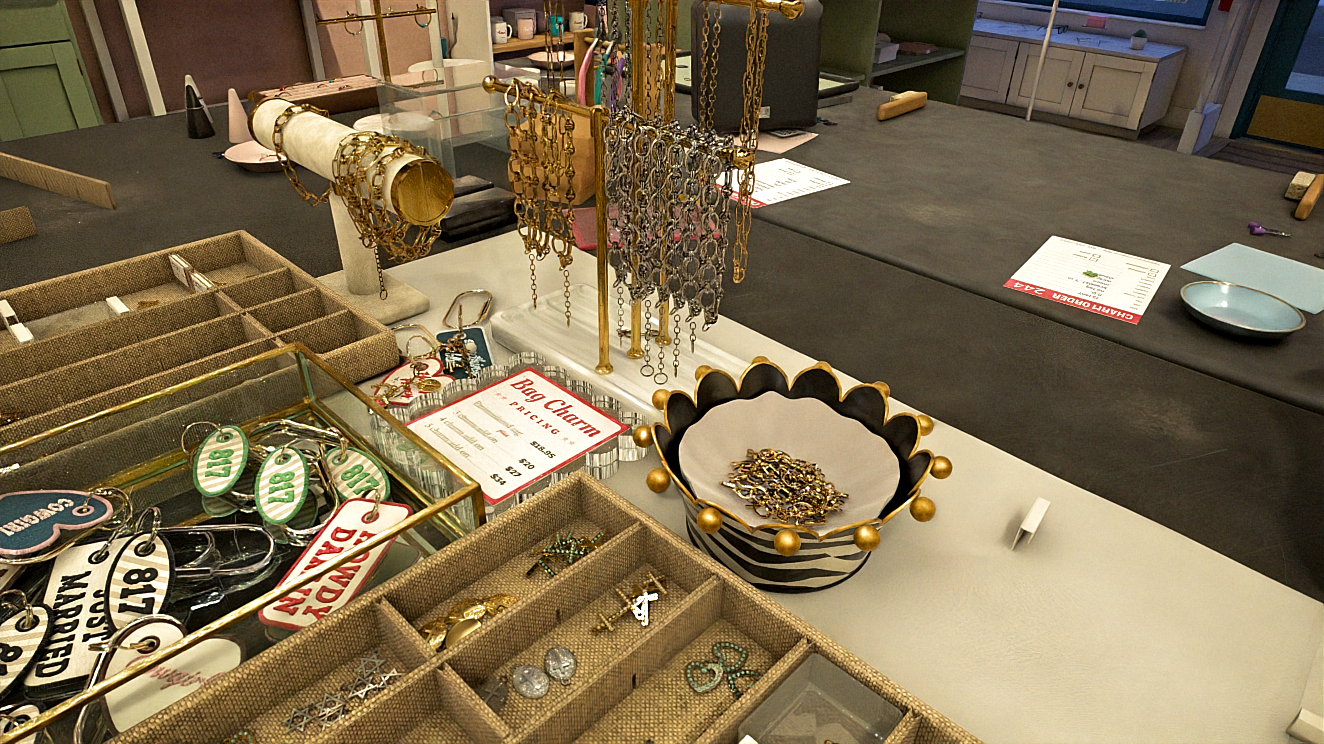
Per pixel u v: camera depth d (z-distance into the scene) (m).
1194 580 0.393
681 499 0.436
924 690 0.336
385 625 0.332
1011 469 0.465
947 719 0.290
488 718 0.289
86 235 0.725
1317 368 0.572
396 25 3.887
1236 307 0.642
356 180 0.503
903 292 0.662
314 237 0.731
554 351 0.525
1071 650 0.355
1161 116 4.708
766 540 0.349
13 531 0.362
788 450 0.433
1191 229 0.803
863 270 0.698
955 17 3.797
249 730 0.307
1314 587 0.390
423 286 0.650
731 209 0.834
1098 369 0.564
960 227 0.789
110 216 0.765
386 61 0.981
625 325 0.570
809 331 0.601
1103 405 0.525
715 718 0.317
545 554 0.386
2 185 0.834
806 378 0.443
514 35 4.243
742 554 0.369
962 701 0.331
